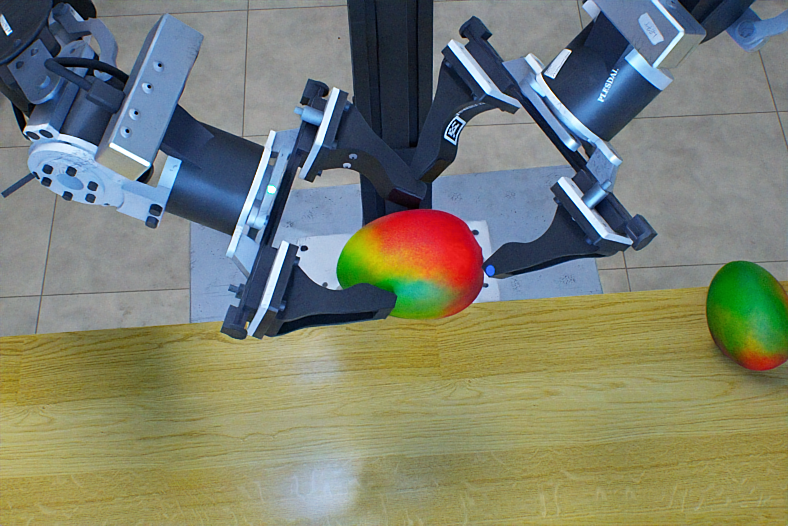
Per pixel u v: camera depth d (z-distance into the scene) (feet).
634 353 3.171
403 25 2.876
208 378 3.159
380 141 2.426
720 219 6.347
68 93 2.195
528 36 7.149
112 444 3.057
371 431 3.060
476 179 4.572
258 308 2.188
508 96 2.350
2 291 6.198
